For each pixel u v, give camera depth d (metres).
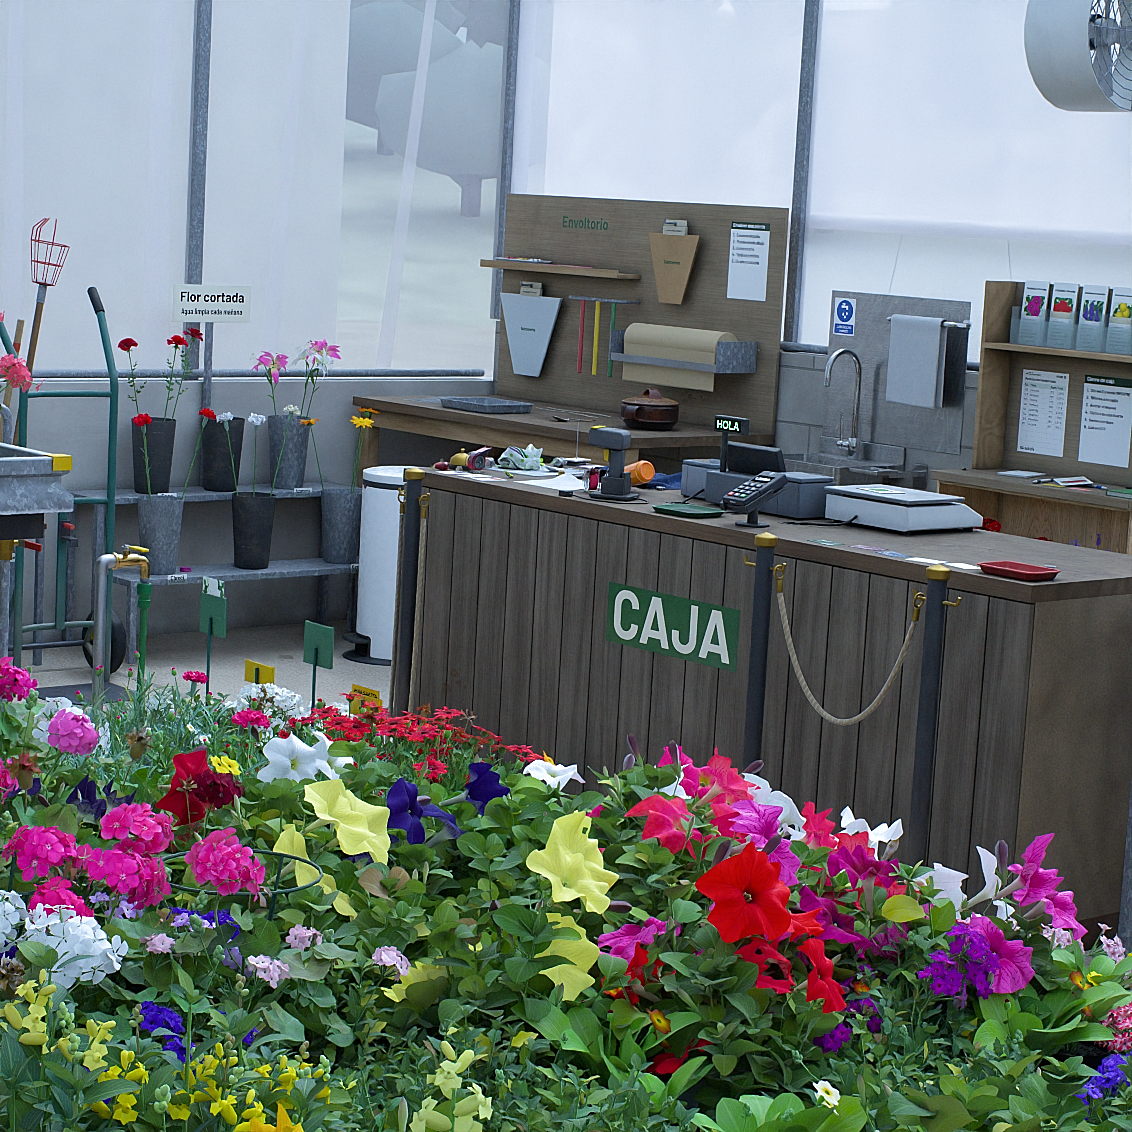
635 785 3.710
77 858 2.834
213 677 8.975
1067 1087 2.616
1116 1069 2.925
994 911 5.957
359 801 3.379
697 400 9.700
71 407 9.381
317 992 2.854
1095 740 6.059
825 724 6.337
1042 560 6.272
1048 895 3.114
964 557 6.248
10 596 9.084
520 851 3.423
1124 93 7.973
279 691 4.436
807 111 9.329
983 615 5.938
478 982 2.915
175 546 9.257
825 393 9.224
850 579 6.249
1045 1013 3.103
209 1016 2.896
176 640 9.658
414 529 7.294
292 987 2.915
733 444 7.045
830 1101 2.594
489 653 7.321
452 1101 1.559
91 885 3.068
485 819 3.541
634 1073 2.808
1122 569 6.187
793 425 9.357
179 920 2.871
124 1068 2.093
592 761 7.007
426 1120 1.549
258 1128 1.950
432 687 7.530
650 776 3.552
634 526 6.854
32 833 2.798
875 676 6.203
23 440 8.431
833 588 6.293
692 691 6.692
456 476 7.432
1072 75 7.693
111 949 2.572
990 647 5.927
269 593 10.068
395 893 3.319
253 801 3.720
